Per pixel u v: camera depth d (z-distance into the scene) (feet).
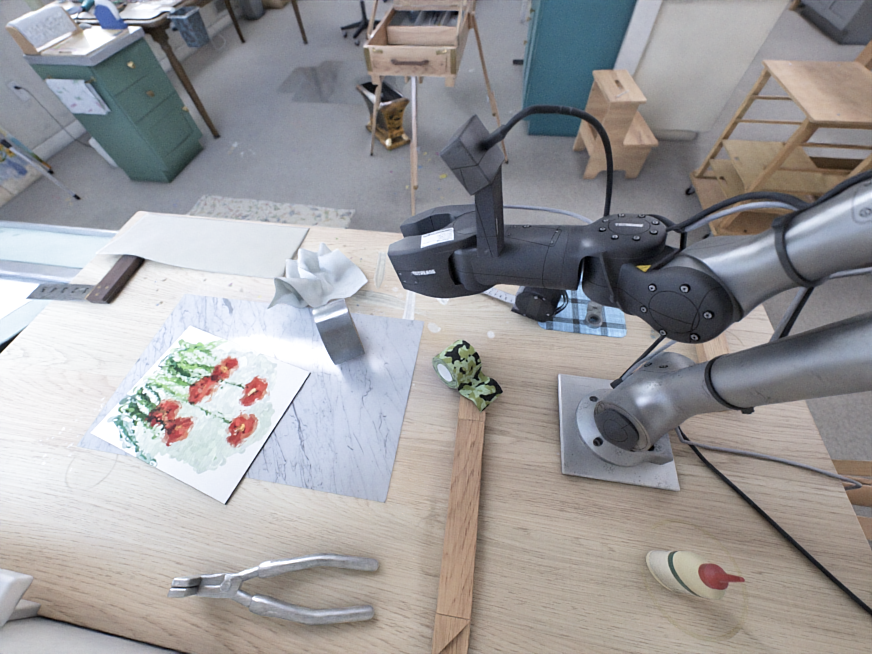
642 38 6.484
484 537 1.359
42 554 1.384
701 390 0.976
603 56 6.931
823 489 1.406
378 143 8.492
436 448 1.554
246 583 1.306
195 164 8.281
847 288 5.548
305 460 1.543
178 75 7.684
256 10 13.898
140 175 7.846
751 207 0.830
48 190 7.912
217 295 2.104
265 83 10.654
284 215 7.089
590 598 1.243
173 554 1.367
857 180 0.642
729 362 0.903
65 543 1.402
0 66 7.680
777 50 10.574
